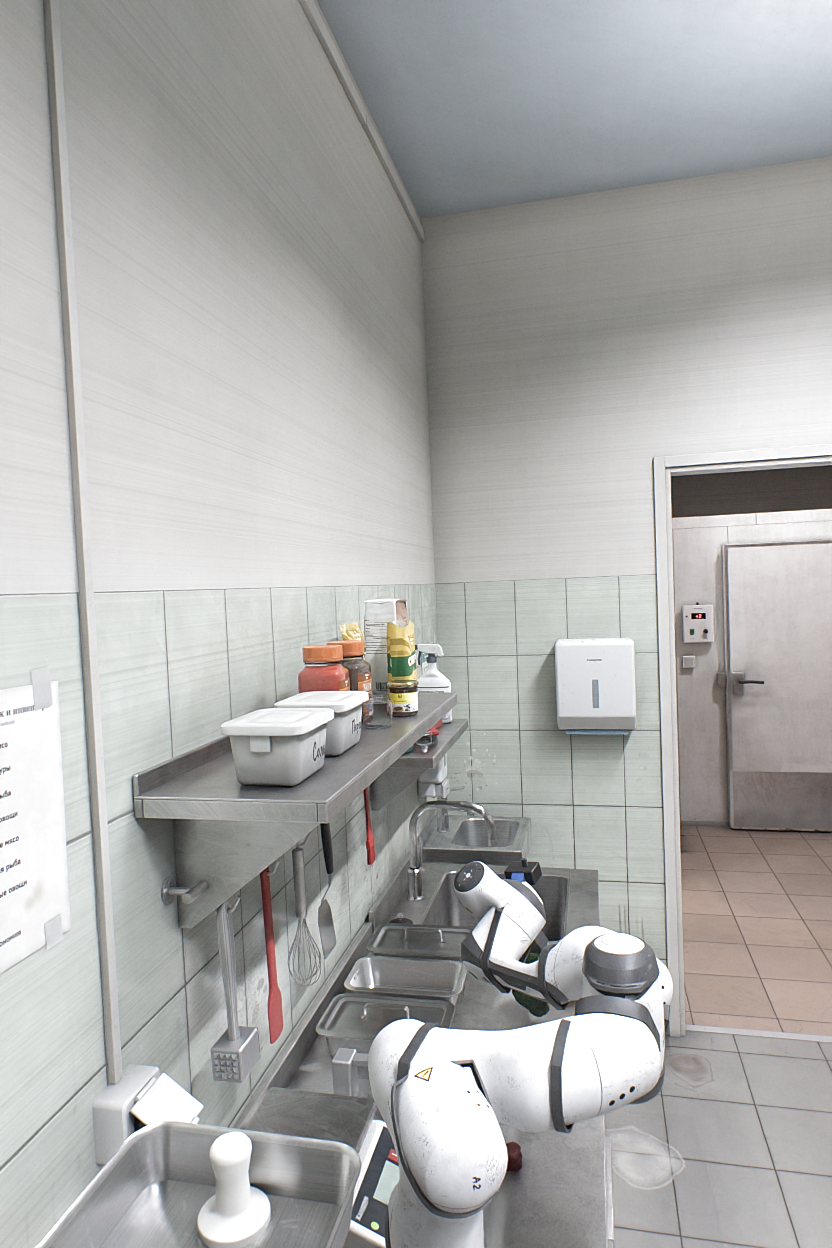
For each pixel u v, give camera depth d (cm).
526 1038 94.8
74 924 94.6
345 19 201.4
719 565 548.7
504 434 309.3
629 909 308.0
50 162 94.6
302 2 182.3
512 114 245.3
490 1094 94.4
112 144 107.3
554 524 306.7
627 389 297.9
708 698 555.0
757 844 517.8
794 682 533.1
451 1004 163.9
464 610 316.6
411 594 276.6
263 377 155.2
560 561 306.9
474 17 202.6
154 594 114.2
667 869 302.7
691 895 439.8
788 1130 251.7
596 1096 92.4
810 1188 227.7
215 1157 72.9
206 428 131.3
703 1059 290.4
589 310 299.5
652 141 263.8
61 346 95.5
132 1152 78.5
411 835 235.9
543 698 311.3
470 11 200.5
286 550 164.2
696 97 240.5
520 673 312.8
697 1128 254.4
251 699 145.3
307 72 186.2
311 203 186.2
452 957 186.9
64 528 95.1
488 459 311.2
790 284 283.2
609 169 280.7
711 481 743.2
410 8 198.6
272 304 160.9
